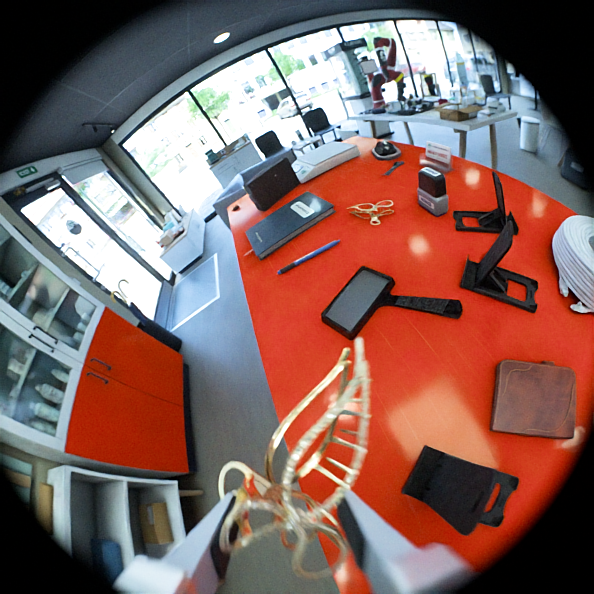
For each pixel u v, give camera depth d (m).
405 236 0.335
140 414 1.006
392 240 0.344
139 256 2.426
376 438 0.198
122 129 2.183
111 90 1.118
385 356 0.247
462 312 0.220
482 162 1.510
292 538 0.716
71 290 0.962
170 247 2.655
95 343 0.953
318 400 0.255
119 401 0.923
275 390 0.290
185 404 1.475
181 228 2.734
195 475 1.137
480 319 0.206
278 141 3.099
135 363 1.182
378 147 0.561
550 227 0.187
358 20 1.667
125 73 1.020
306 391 0.269
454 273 0.255
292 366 0.300
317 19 1.644
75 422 0.618
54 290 0.902
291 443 0.236
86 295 1.018
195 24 0.883
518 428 0.117
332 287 0.348
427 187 0.302
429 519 0.121
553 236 0.179
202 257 2.967
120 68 0.890
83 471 0.498
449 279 0.255
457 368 0.194
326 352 0.288
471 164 0.356
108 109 1.420
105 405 0.826
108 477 0.584
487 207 0.277
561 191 0.829
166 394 1.292
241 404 1.327
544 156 1.068
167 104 2.237
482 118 0.735
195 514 0.956
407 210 0.368
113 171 2.424
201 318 2.088
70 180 1.493
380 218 0.390
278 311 0.373
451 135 2.084
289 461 0.055
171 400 1.303
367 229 0.388
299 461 0.219
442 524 0.111
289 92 2.654
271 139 3.067
